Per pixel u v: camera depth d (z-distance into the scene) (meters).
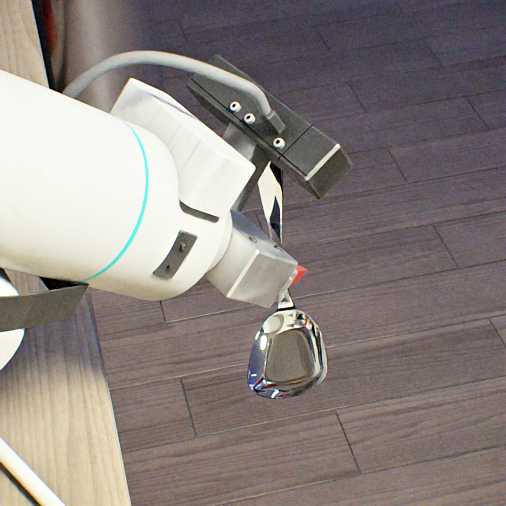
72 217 0.578
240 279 0.694
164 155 0.637
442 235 2.379
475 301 2.219
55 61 2.269
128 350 2.151
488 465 1.910
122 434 1.992
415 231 2.393
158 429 1.997
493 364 2.087
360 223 2.420
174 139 0.645
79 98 2.320
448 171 2.552
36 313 0.626
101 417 0.818
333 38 3.033
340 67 2.917
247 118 0.692
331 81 2.867
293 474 1.909
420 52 2.957
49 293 0.619
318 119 2.736
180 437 1.981
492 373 2.070
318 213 2.453
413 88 2.825
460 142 2.637
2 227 0.555
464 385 2.050
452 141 2.642
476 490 1.871
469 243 2.355
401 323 2.179
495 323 2.170
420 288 2.254
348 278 2.285
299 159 0.665
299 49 2.996
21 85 0.568
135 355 2.140
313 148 0.665
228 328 2.187
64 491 0.769
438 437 1.959
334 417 2.002
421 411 2.006
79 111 0.594
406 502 1.857
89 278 0.628
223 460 1.938
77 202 0.577
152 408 2.036
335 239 2.382
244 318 2.206
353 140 2.662
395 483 1.887
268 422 2.001
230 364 2.112
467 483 1.882
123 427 2.004
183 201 0.632
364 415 2.003
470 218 2.419
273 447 1.955
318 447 1.951
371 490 1.878
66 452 0.795
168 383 2.081
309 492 1.879
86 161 0.579
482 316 2.186
